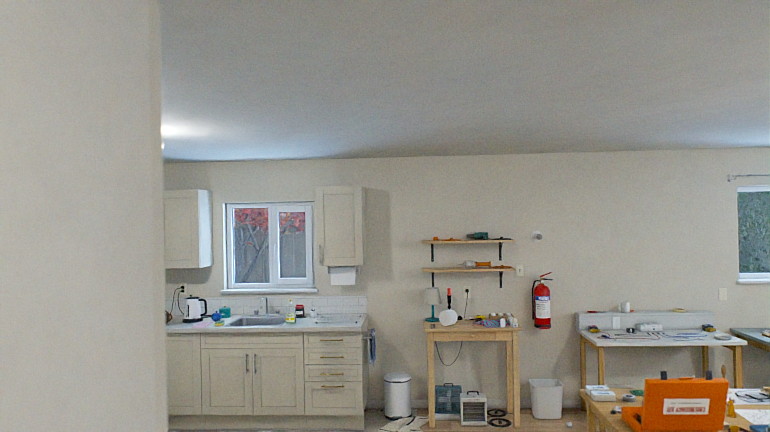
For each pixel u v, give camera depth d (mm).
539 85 2343
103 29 1118
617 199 4958
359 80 2193
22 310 874
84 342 1033
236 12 1446
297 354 4534
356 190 4762
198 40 1664
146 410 1260
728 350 4897
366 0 1384
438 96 2518
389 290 5075
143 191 1267
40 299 916
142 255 1256
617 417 2766
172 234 4864
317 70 2031
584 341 4892
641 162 4947
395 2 1401
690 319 4781
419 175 5063
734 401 2736
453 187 5044
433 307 4911
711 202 4911
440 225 5050
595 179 4970
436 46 1772
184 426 4654
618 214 4957
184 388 4597
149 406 1274
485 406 4584
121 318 1162
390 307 5074
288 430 4586
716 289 4905
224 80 2148
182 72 2020
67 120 997
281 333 4543
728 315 4898
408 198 5068
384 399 5067
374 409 5044
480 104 2720
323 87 2298
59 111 975
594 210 4970
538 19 1545
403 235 5069
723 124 3522
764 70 2168
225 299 5154
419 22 1549
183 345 4598
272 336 4555
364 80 2194
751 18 1573
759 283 4849
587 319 4832
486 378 5020
